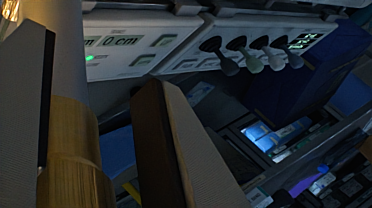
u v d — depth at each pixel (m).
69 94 0.090
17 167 0.058
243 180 2.021
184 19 0.739
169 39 0.752
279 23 0.938
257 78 2.142
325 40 1.957
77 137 0.082
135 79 2.503
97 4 0.630
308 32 1.064
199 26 0.772
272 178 1.614
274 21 0.927
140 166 0.084
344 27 2.049
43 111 0.070
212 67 0.971
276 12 0.948
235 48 0.897
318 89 2.094
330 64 1.950
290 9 0.998
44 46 0.082
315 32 1.088
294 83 2.013
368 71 4.819
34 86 0.071
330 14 1.088
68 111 0.085
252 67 0.884
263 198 1.543
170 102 0.091
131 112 0.095
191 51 0.849
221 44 0.886
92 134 0.086
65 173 0.074
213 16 0.802
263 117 2.208
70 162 0.075
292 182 1.904
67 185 0.072
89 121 0.087
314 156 1.769
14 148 0.060
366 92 3.984
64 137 0.081
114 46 0.698
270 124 2.196
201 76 1.849
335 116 3.536
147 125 0.088
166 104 0.091
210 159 0.084
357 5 1.147
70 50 0.100
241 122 3.423
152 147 0.084
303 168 1.818
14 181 0.056
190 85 1.852
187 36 0.787
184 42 0.825
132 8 0.679
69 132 0.082
